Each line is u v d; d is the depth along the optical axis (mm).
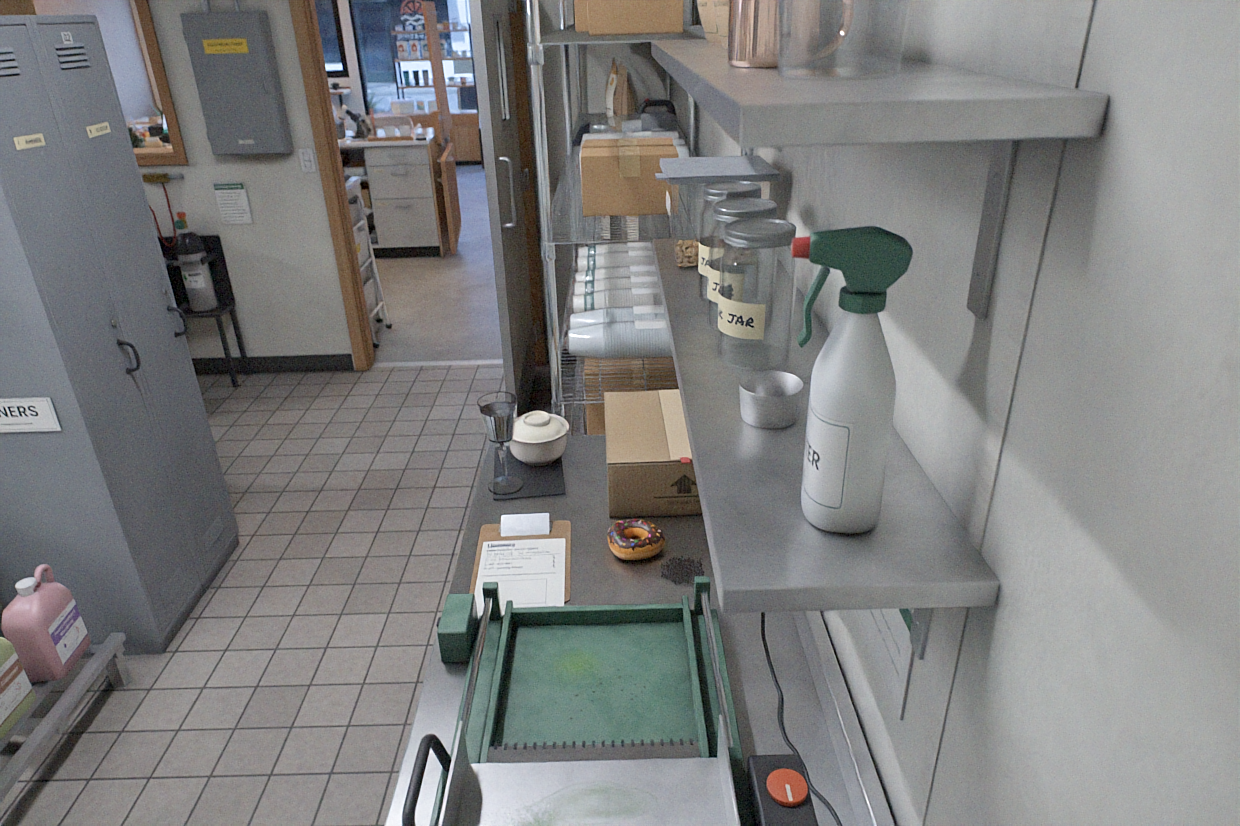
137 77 10147
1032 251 579
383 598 2782
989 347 655
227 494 2993
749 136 495
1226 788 409
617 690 1155
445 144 6841
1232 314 396
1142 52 457
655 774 957
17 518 2336
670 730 1088
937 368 762
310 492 3417
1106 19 489
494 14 3223
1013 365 612
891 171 872
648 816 908
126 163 2427
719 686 1077
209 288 4244
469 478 3484
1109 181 491
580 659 1212
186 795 2096
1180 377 434
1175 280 435
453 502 3316
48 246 2082
